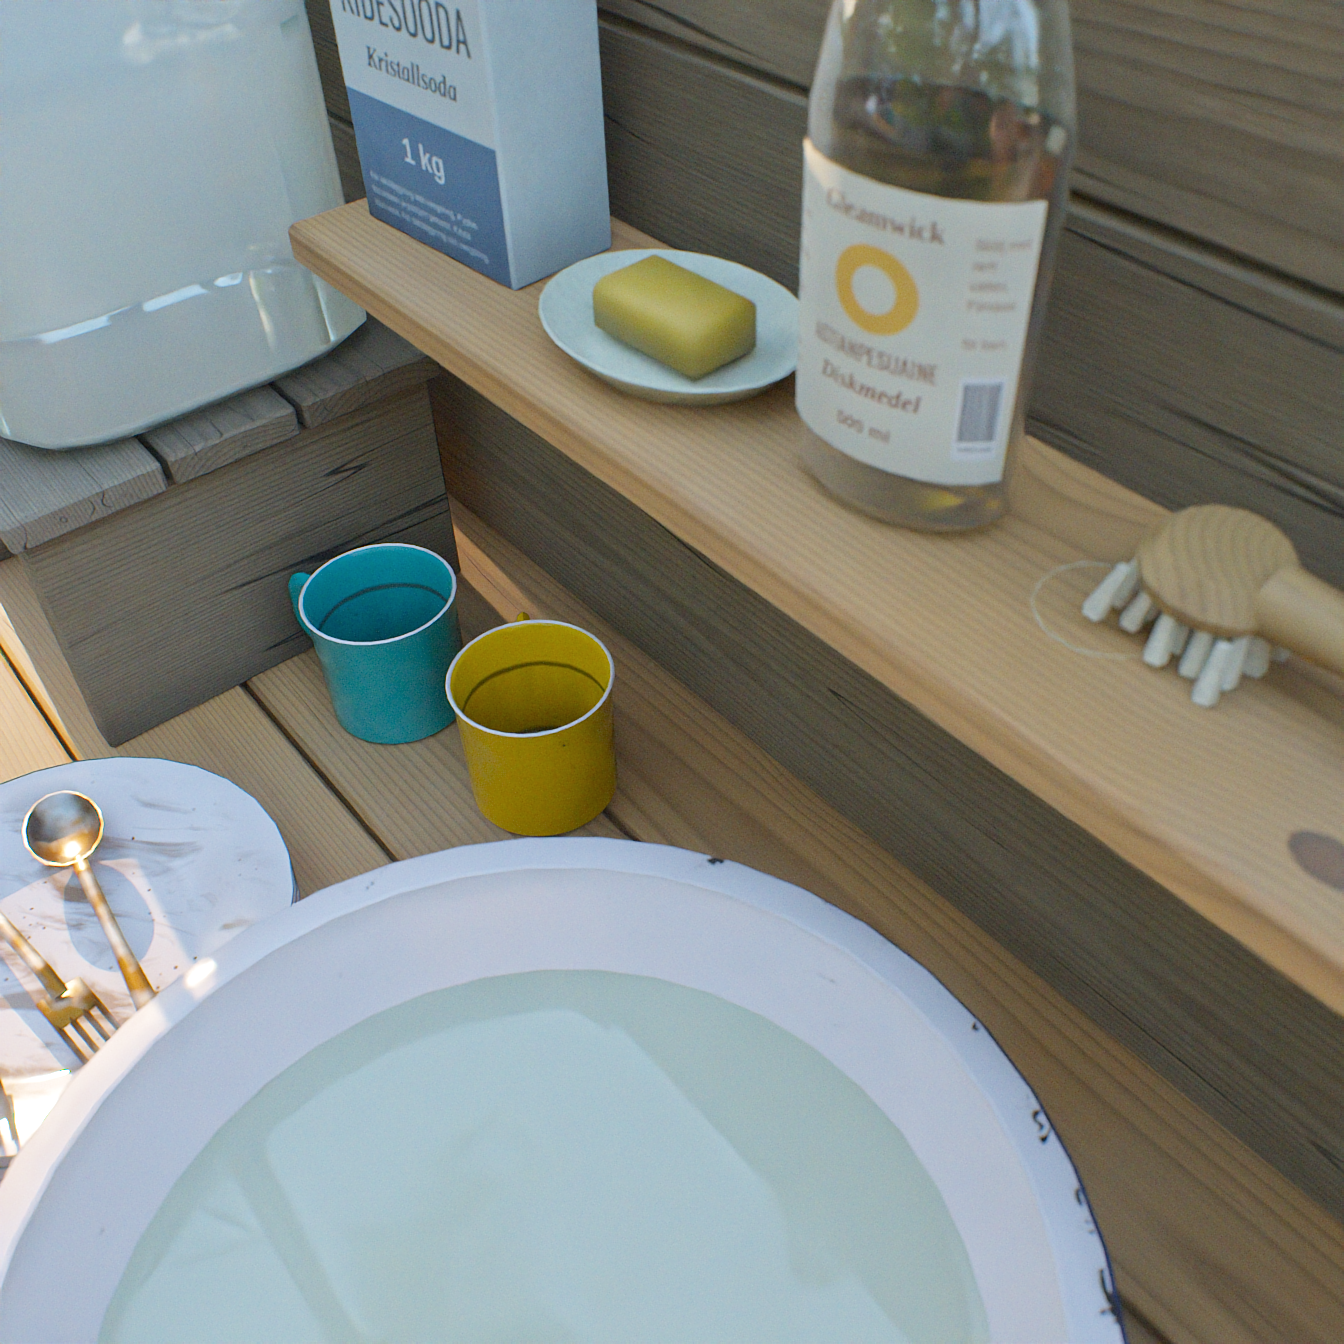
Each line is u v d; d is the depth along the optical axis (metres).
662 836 0.705
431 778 0.740
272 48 0.628
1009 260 0.361
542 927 0.554
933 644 0.396
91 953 0.637
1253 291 0.383
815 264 0.400
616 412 0.493
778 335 0.518
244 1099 0.523
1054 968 0.619
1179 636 0.383
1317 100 0.343
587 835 0.707
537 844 0.549
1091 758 0.361
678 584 0.733
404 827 0.715
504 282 0.564
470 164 0.539
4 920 0.627
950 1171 0.482
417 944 0.546
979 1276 0.463
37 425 0.662
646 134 0.572
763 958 0.532
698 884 0.532
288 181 0.667
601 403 0.498
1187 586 0.364
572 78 0.528
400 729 0.749
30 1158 0.455
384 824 0.717
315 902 0.531
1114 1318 0.406
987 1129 0.461
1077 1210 0.431
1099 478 0.454
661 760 0.745
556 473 0.787
